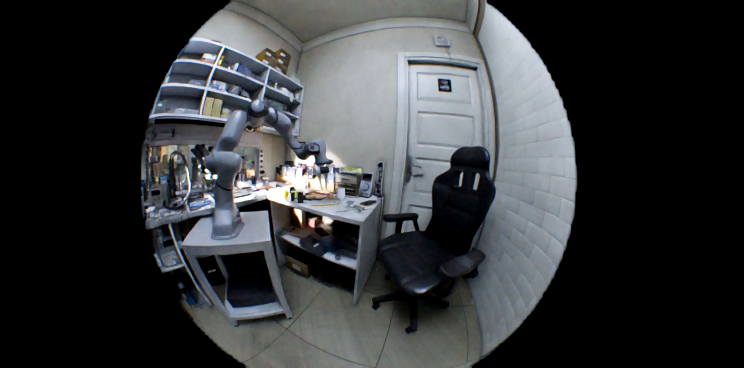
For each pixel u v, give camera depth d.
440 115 1.070
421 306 0.745
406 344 0.443
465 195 0.745
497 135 0.814
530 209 0.401
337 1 0.698
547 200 0.264
